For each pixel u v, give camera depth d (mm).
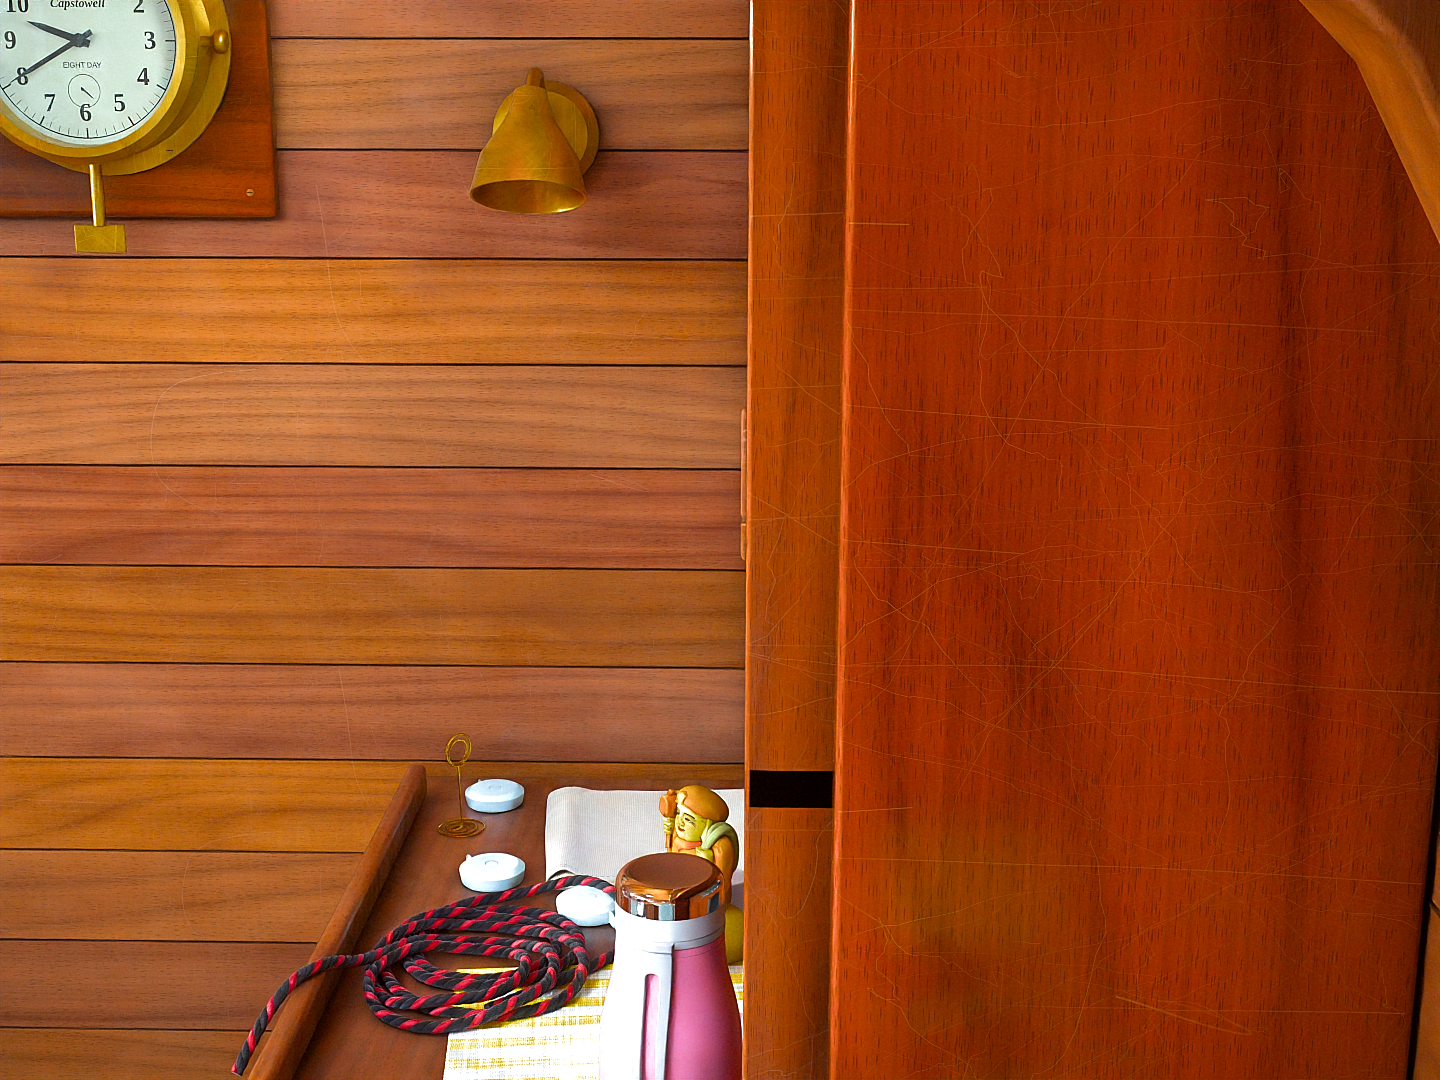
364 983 1220
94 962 1681
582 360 1543
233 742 1629
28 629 1608
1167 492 617
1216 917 652
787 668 659
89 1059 1704
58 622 1606
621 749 1622
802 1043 694
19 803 1647
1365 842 644
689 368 1543
